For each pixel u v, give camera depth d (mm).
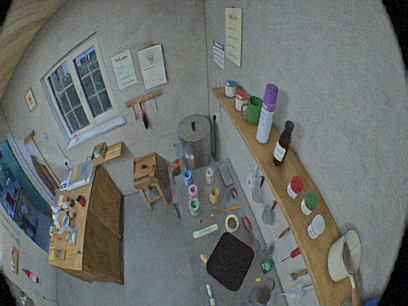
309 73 347
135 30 1028
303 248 287
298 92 425
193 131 1381
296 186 370
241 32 688
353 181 219
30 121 849
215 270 713
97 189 1463
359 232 167
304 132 436
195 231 1010
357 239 162
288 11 335
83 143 1432
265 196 821
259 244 880
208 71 1473
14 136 686
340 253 179
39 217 1733
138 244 1715
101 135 1483
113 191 1899
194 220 1065
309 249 278
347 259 183
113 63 1111
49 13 416
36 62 606
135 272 1465
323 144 347
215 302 681
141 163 1802
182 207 1143
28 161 1049
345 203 250
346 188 249
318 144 371
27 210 1434
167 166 2124
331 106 285
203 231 1002
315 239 288
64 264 718
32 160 1032
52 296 700
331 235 271
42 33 503
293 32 355
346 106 224
